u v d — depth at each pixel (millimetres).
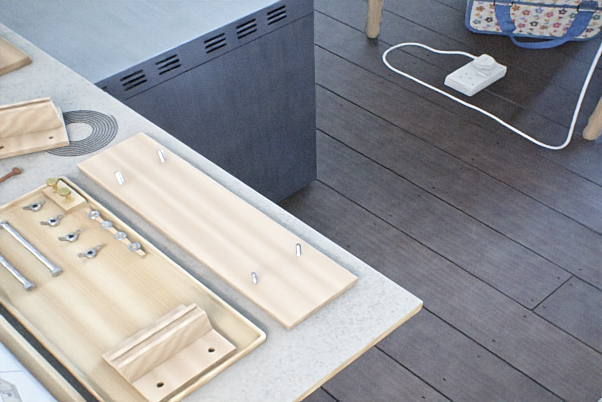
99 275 701
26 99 895
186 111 1179
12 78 925
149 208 746
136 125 855
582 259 1547
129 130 849
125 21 1098
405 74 1990
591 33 2047
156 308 673
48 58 952
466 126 1846
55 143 823
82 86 909
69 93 900
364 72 2011
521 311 1462
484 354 1399
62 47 1057
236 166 1412
